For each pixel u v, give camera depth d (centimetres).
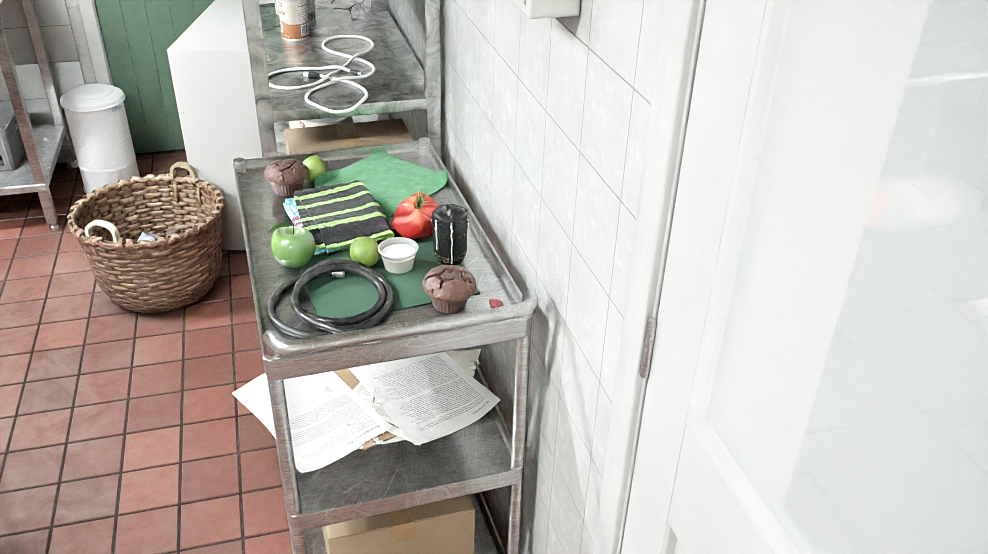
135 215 311.2
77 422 249.3
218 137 303.3
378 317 147.3
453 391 186.7
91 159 351.1
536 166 144.9
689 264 98.0
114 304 297.7
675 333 103.9
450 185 188.9
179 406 255.7
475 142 183.8
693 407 102.4
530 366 164.5
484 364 203.1
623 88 106.8
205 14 319.0
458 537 182.8
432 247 168.5
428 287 148.0
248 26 186.2
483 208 184.4
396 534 176.9
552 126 134.4
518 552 180.4
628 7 102.5
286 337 144.5
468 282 148.6
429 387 187.3
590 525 141.7
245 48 289.0
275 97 204.7
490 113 169.0
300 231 159.8
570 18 121.1
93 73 370.6
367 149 201.8
